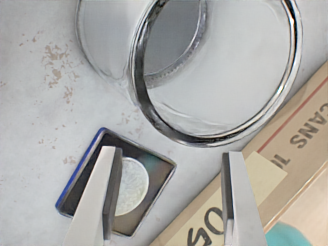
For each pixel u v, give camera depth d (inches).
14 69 11.48
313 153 13.02
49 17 11.39
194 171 14.35
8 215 12.61
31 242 13.12
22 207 12.69
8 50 11.28
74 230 5.78
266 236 14.32
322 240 17.25
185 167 14.18
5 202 12.47
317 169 12.65
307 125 13.71
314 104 14.01
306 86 14.62
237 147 14.65
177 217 14.52
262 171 13.61
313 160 12.89
